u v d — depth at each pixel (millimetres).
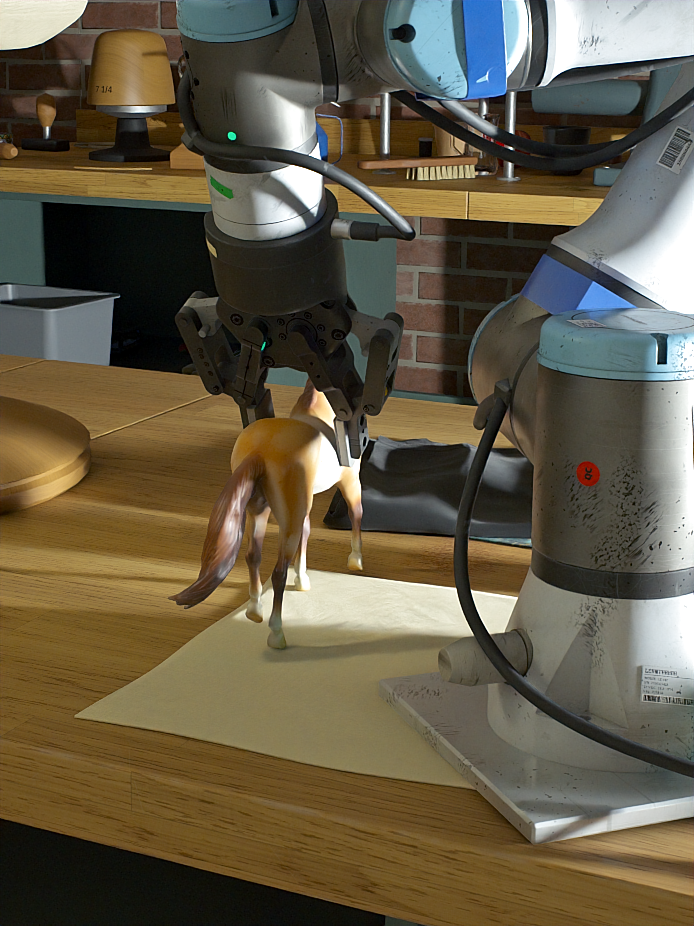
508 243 3408
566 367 788
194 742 861
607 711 806
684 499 793
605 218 909
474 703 882
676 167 892
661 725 797
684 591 807
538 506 824
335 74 867
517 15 750
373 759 840
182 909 1059
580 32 778
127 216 3768
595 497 793
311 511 1274
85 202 3078
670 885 722
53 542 1192
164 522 1242
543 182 2878
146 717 888
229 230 921
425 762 837
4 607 1058
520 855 747
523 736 823
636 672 798
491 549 1185
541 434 815
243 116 871
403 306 3537
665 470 786
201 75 866
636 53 794
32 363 1822
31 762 856
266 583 1104
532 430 831
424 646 996
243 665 963
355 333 967
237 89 862
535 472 827
